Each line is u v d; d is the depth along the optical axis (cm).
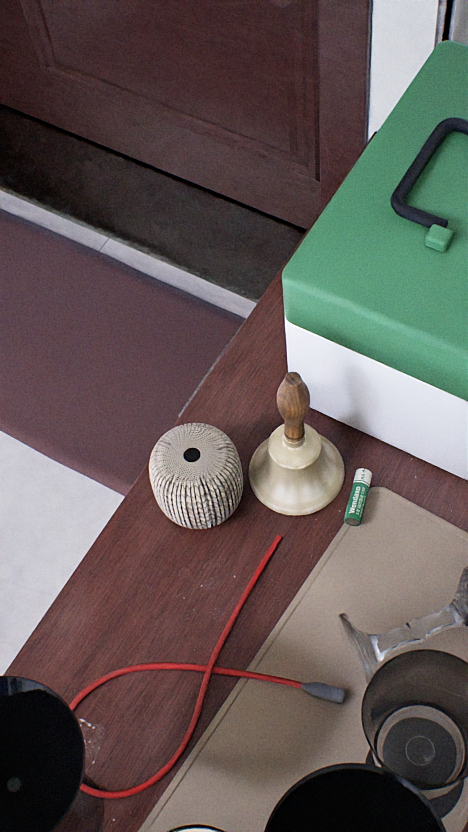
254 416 104.3
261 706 91.0
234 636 94.2
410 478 100.2
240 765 88.8
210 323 219.9
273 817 69.9
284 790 87.7
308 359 96.8
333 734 89.5
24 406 213.3
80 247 231.1
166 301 223.1
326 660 92.5
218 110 211.8
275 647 93.3
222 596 96.0
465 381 86.6
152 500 100.8
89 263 229.0
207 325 219.7
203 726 90.7
